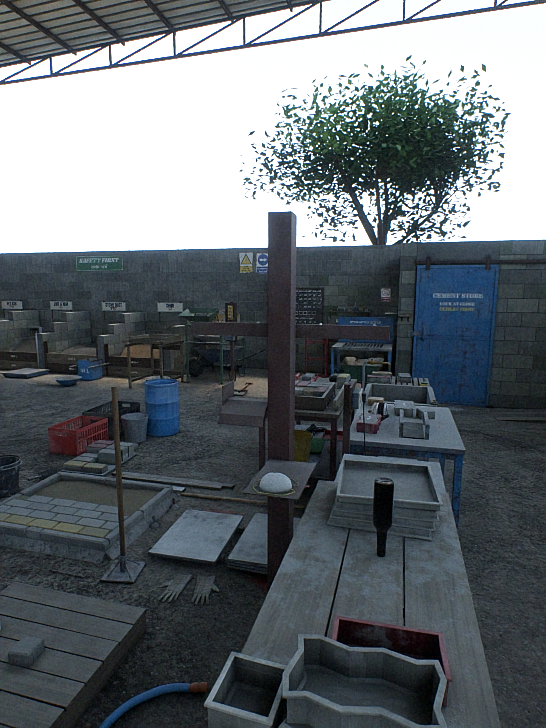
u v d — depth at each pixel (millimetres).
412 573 1240
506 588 2641
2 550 3004
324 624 1049
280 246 1874
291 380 1978
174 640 2237
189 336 9485
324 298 9340
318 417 3631
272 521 2076
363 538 1415
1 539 3088
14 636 2091
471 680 899
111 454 4418
